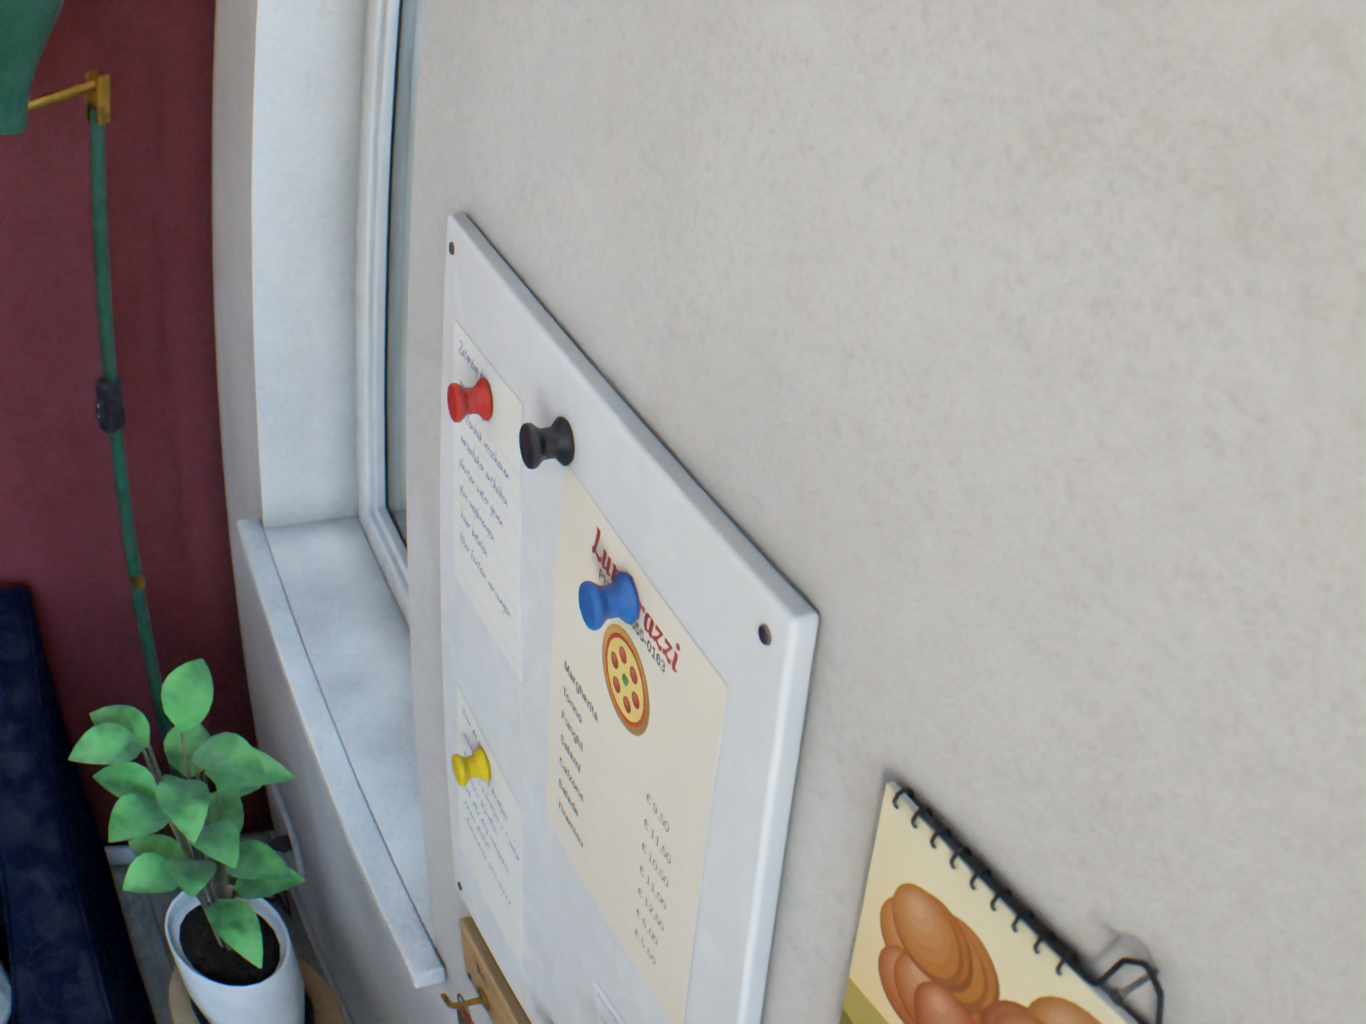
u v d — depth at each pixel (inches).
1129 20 11.25
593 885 21.53
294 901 72.78
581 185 20.77
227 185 58.09
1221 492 10.60
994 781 13.07
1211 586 10.71
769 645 15.70
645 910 19.66
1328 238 9.70
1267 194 10.15
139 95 59.87
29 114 55.54
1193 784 10.88
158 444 65.58
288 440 55.10
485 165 24.63
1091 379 11.78
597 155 20.20
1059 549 12.18
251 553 53.14
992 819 13.12
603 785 20.55
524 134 22.81
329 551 55.22
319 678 46.96
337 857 51.36
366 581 53.99
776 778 15.95
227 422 64.53
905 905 14.08
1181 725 10.99
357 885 47.82
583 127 20.62
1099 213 11.63
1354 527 9.56
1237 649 10.48
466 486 25.29
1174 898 11.05
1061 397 12.10
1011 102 12.50
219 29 59.97
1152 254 11.14
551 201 21.86
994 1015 12.84
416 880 38.67
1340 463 9.66
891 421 14.24
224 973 44.18
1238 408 10.45
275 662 58.46
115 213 60.58
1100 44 11.54
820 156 15.13
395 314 54.86
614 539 19.28
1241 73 10.31
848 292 14.79
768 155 16.05
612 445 19.14
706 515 17.07
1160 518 11.15
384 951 45.50
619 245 19.66
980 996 13.03
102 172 51.68
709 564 16.84
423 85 28.03
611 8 19.62
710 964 17.93
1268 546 10.22
